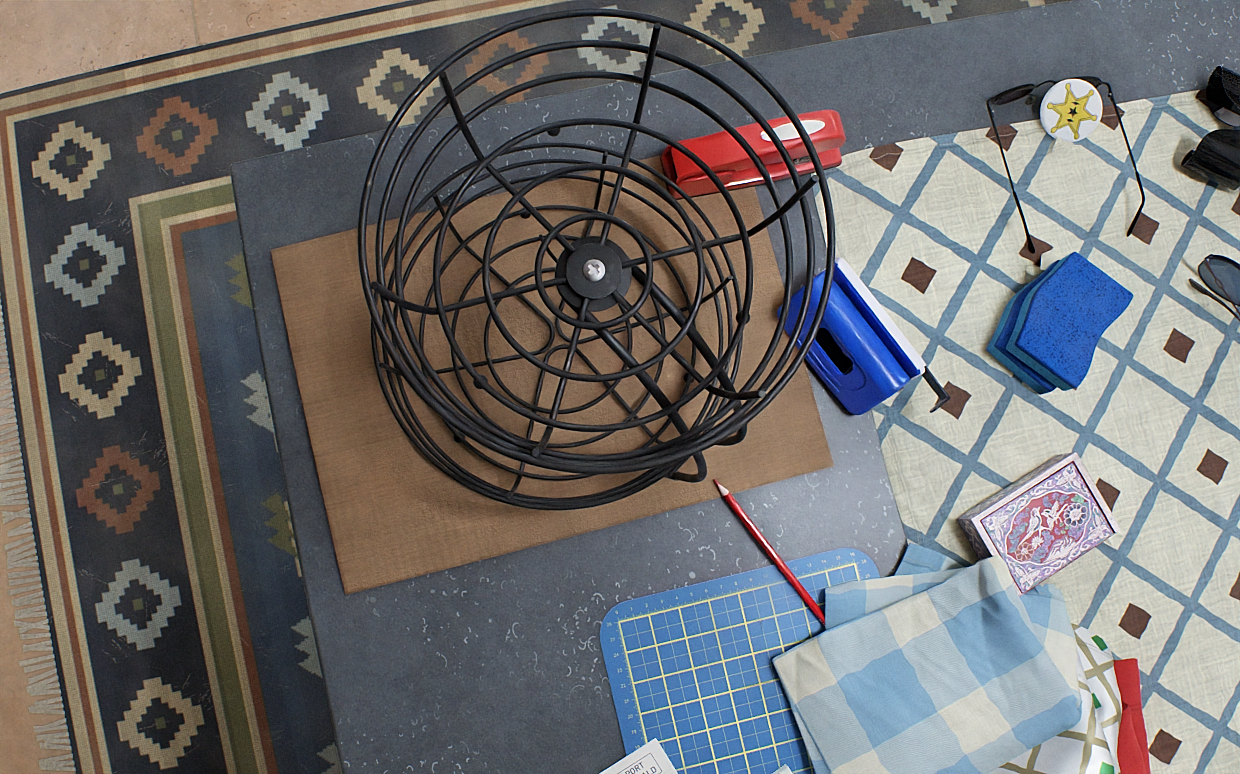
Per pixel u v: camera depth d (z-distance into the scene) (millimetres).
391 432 890
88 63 1732
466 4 1776
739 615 884
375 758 854
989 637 855
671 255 582
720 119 567
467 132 560
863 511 905
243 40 1746
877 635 870
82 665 1582
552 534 885
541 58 1768
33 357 1649
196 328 1670
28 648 1585
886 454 913
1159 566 911
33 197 1687
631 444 899
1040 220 952
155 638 1595
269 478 1642
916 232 944
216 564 1617
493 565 882
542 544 887
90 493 1622
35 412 1636
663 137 587
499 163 934
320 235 916
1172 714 892
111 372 1652
